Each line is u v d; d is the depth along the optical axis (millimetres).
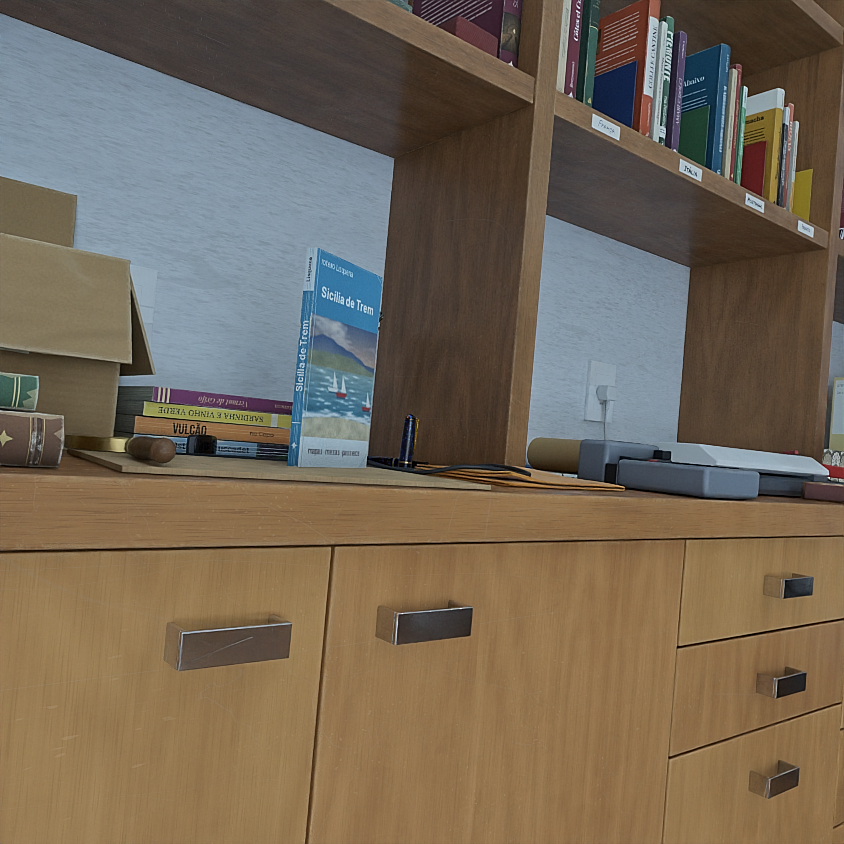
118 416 890
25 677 436
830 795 1088
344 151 1196
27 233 886
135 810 477
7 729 431
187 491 470
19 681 434
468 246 1089
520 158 1021
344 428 730
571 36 1090
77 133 955
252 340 1111
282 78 1000
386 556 590
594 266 1575
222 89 1049
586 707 746
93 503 436
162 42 932
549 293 1495
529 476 831
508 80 982
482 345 1049
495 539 634
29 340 659
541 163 1019
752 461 1099
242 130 1090
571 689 731
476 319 1063
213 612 505
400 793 607
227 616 511
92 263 717
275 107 1092
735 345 1680
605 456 960
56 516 424
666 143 1254
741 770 933
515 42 1028
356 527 548
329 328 697
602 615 756
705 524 828
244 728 521
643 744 806
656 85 1215
